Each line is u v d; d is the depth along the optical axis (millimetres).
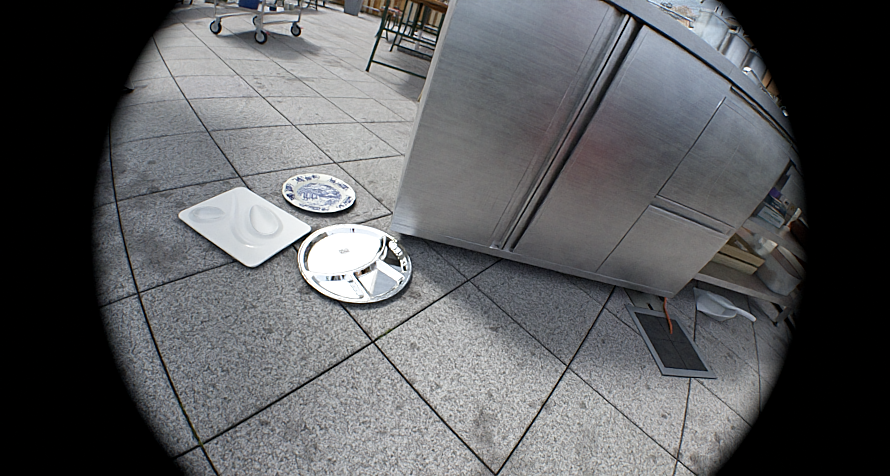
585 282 1261
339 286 839
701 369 1063
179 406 489
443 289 963
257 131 1343
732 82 711
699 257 1105
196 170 1001
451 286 985
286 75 2078
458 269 1064
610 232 1016
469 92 740
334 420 579
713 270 1338
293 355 651
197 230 793
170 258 713
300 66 2353
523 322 965
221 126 1276
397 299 873
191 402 502
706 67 697
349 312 792
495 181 888
